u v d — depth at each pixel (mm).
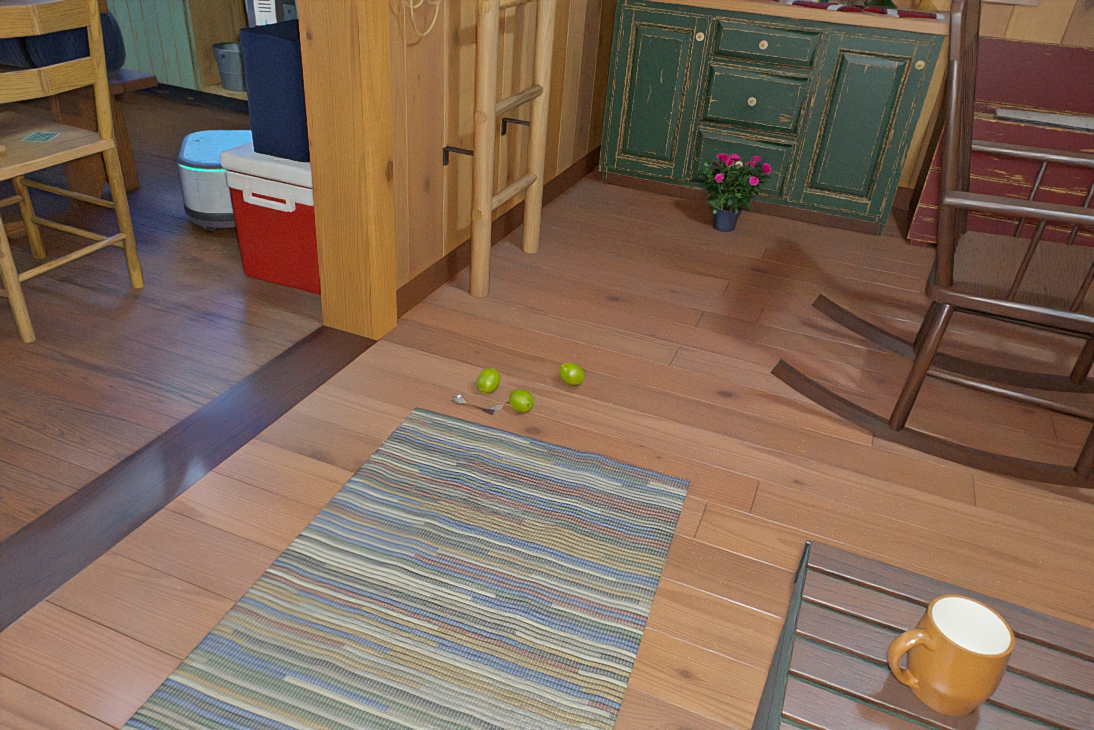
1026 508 1880
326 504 1700
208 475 1768
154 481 1739
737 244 3172
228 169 2435
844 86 3073
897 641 806
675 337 2472
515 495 1774
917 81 2976
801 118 3187
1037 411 2252
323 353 2239
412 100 2203
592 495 1792
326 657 1374
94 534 1595
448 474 1818
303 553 1575
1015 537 1789
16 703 1280
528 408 2029
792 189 3313
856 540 1741
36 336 2209
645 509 1764
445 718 1296
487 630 1452
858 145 3147
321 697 1314
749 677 1415
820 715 811
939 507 1858
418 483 1785
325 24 1931
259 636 1408
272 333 2315
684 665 1426
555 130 3273
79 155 2180
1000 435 2135
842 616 924
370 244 2175
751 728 1204
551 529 1685
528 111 2966
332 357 2224
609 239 3122
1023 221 2157
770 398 2209
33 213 2548
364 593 1505
